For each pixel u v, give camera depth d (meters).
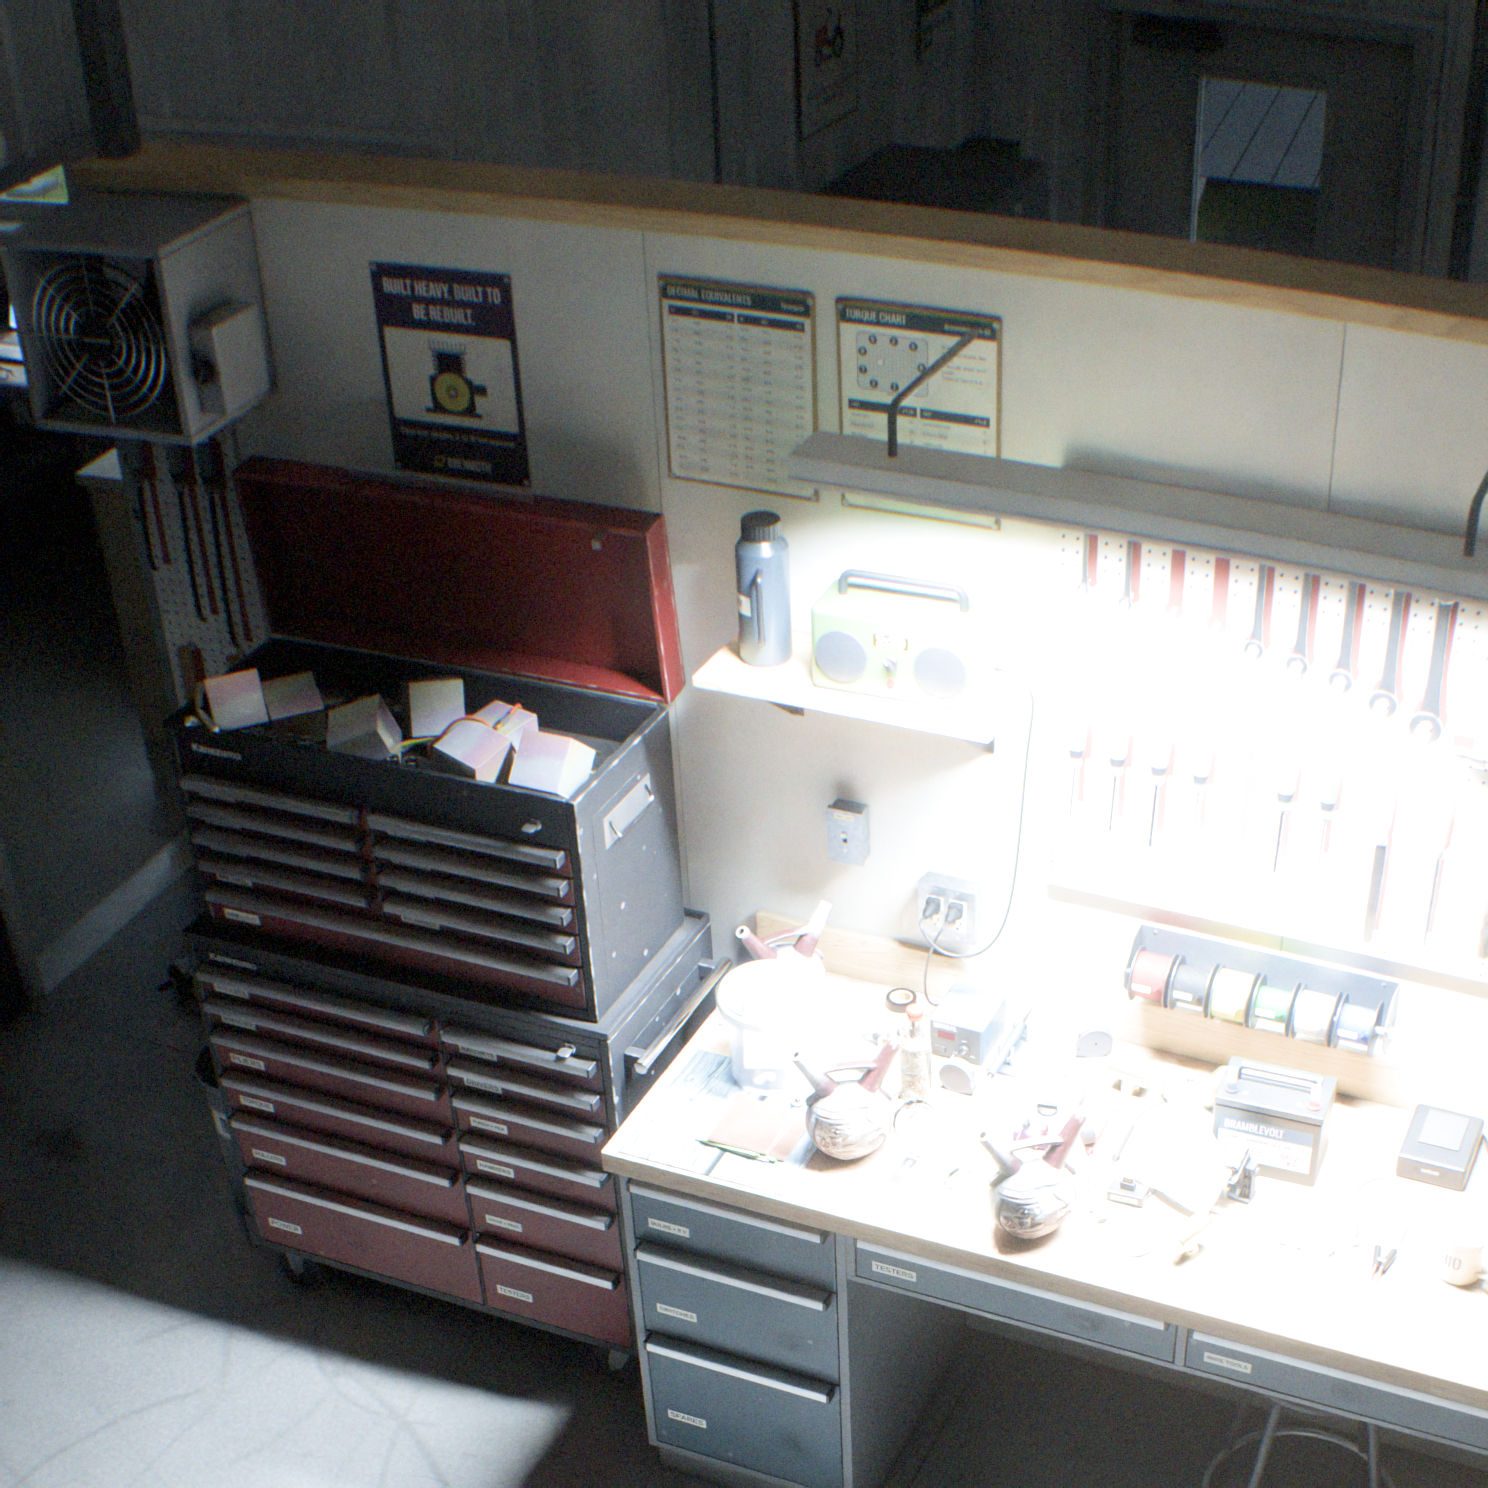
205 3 5.200
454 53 5.063
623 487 4.236
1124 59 6.487
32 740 7.388
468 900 4.387
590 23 4.894
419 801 4.313
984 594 4.092
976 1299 4.268
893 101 6.068
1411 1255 4.119
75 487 8.888
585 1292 4.972
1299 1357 3.997
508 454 4.282
